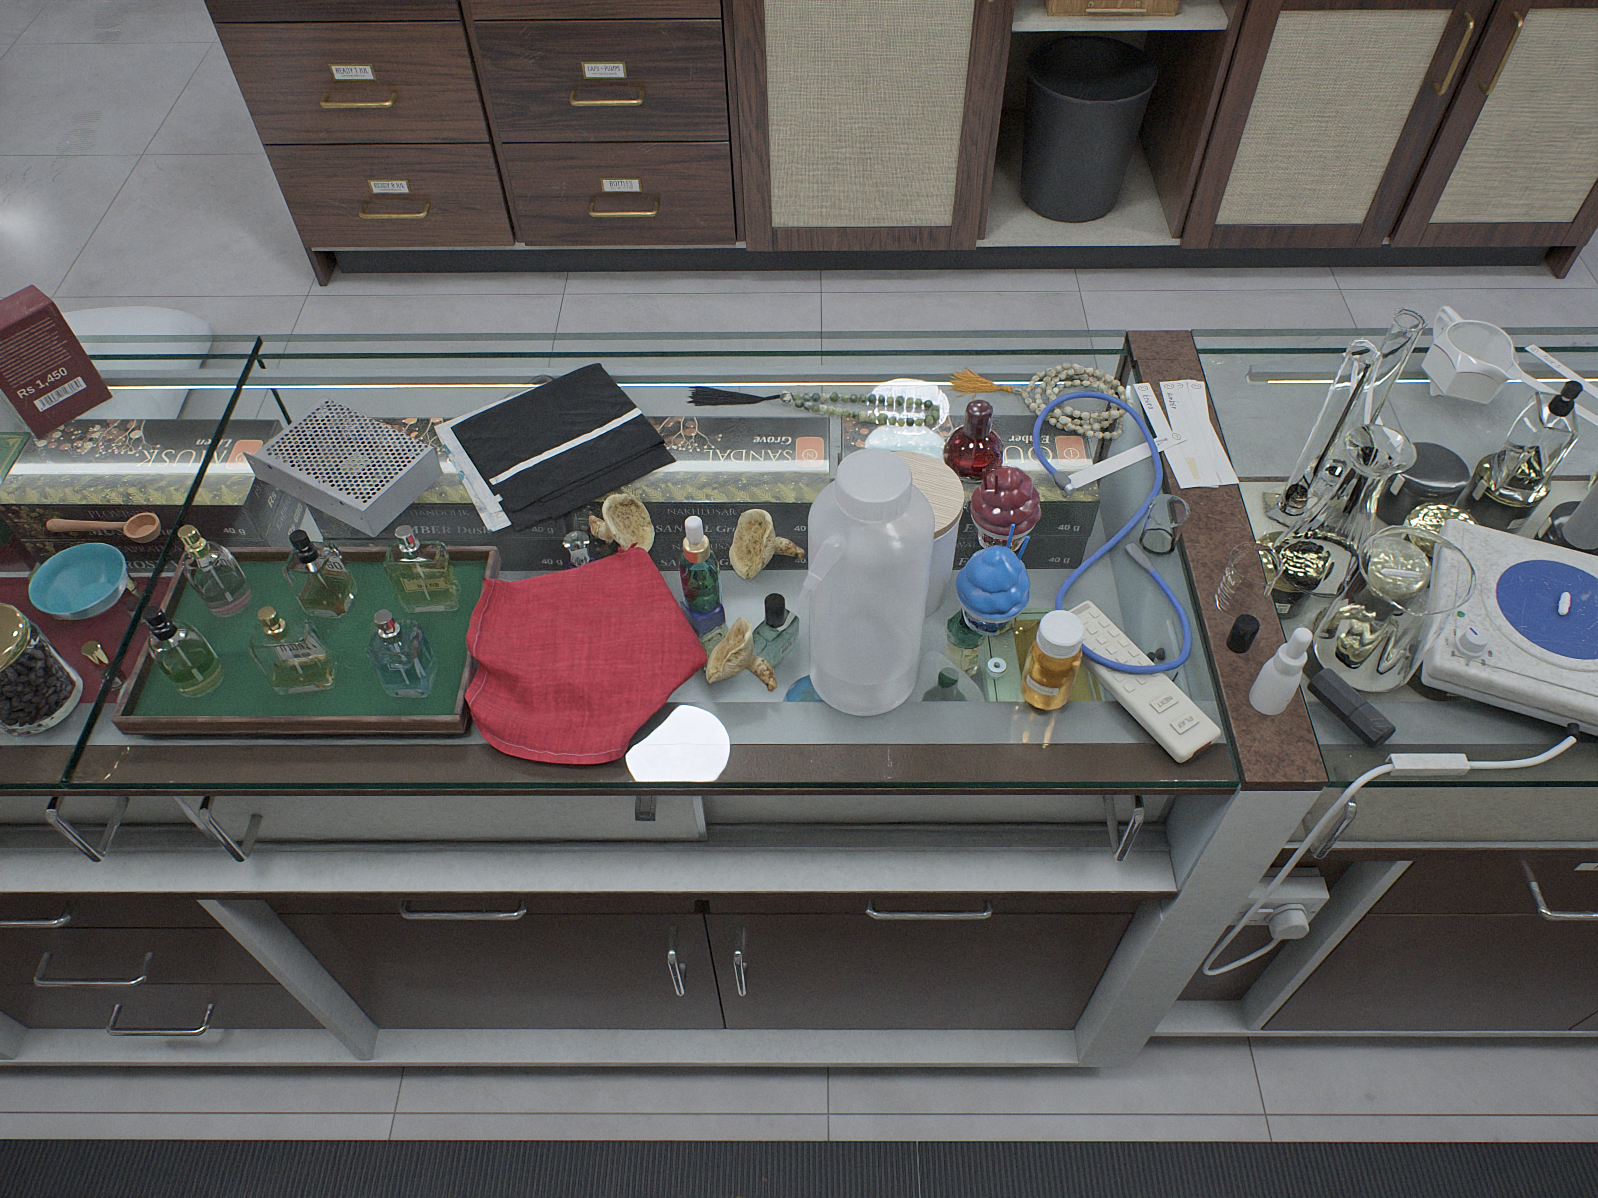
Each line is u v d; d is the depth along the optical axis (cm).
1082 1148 158.2
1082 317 266.2
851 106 238.6
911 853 114.9
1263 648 103.2
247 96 236.9
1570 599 100.3
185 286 276.7
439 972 141.3
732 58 232.2
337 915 127.9
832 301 270.7
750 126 241.5
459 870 114.2
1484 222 259.4
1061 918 127.7
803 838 115.6
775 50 229.6
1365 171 249.7
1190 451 118.0
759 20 224.4
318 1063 156.1
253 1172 157.4
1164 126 269.8
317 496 112.2
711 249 273.2
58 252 285.4
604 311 269.3
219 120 321.9
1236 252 273.3
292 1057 156.1
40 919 120.9
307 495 113.3
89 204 297.8
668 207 256.6
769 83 234.9
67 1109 163.0
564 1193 155.5
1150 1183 155.5
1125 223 268.3
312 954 137.4
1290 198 254.9
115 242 287.7
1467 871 117.7
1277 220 259.2
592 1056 155.7
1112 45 258.7
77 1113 162.7
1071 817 115.4
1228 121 240.2
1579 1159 156.7
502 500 114.4
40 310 114.4
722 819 116.0
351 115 240.0
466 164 248.6
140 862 115.1
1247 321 264.7
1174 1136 159.4
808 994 146.8
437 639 103.8
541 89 235.4
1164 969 127.9
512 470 116.3
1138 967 127.5
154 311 248.3
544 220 259.3
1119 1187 155.2
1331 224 259.6
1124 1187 155.2
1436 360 119.9
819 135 243.7
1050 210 267.2
